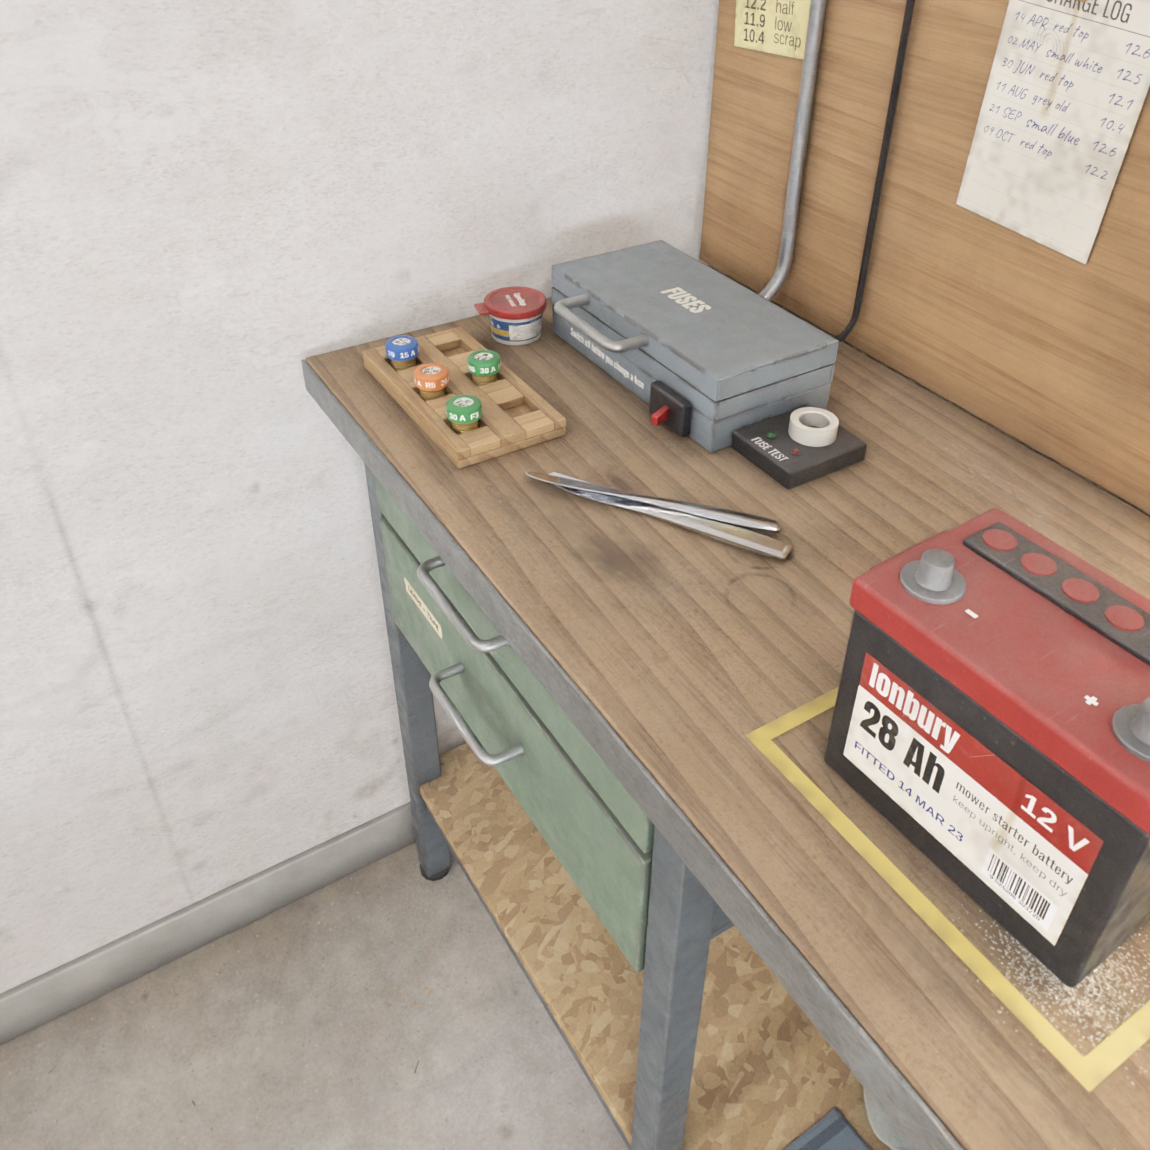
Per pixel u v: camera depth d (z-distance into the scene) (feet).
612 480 3.104
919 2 3.160
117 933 4.678
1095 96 2.768
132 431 3.560
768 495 3.057
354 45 3.331
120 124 3.075
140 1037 4.621
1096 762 1.603
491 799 4.813
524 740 3.252
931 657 1.835
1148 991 1.831
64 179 3.065
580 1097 4.451
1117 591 1.929
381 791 5.187
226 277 3.475
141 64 3.027
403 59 3.439
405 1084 4.480
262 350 3.674
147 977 4.848
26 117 2.936
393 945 5.004
